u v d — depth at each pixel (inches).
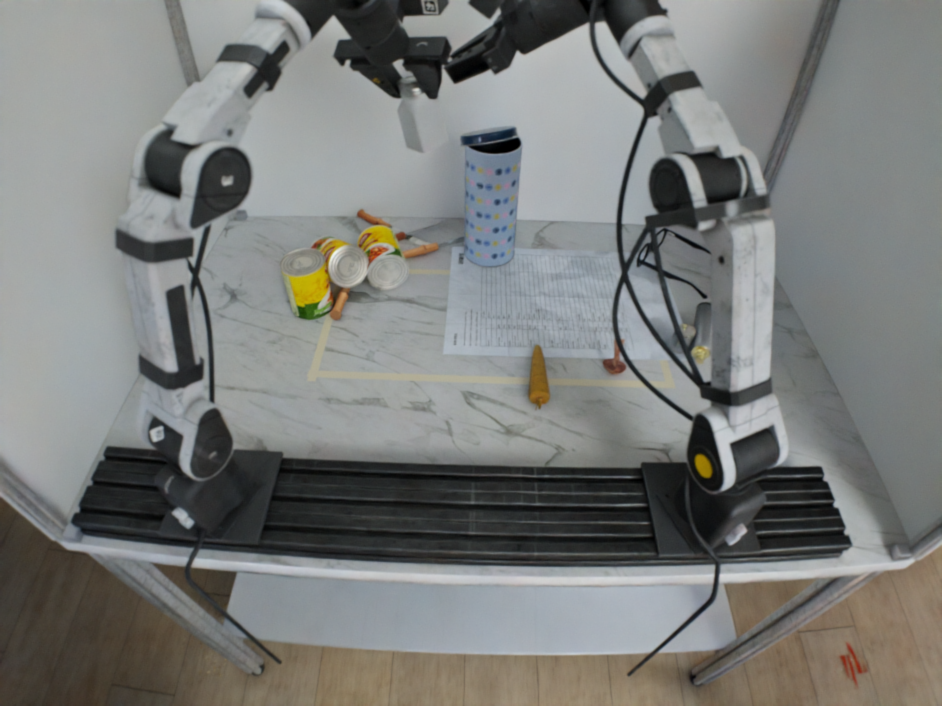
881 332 28.97
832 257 33.83
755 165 19.23
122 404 31.25
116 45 28.15
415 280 39.94
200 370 20.26
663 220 19.88
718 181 18.84
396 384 33.00
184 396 20.05
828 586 30.21
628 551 24.16
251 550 24.91
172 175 16.79
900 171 27.08
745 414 20.51
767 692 47.42
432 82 25.85
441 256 42.02
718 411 20.85
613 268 41.34
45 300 24.49
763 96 37.13
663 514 25.21
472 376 33.54
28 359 23.42
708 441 20.96
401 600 45.78
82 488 27.20
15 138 21.59
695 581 25.48
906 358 26.84
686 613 44.99
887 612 52.16
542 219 45.69
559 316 37.44
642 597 46.10
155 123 33.22
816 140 35.23
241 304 37.86
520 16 22.68
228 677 48.05
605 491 26.35
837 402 32.37
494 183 36.00
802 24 33.16
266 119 39.51
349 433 30.42
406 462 29.19
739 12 33.03
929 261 25.14
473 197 37.34
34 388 23.84
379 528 24.82
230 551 25.17
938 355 24.48
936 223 24.55
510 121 39.53
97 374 28.83
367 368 33.86
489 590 46.57
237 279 39.82
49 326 24.85
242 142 40.86
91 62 26.21
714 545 23.73
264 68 17.67
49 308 24.80
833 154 33.35
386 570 24.98
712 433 20.60
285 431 30.40
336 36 35.16
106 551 25.34
